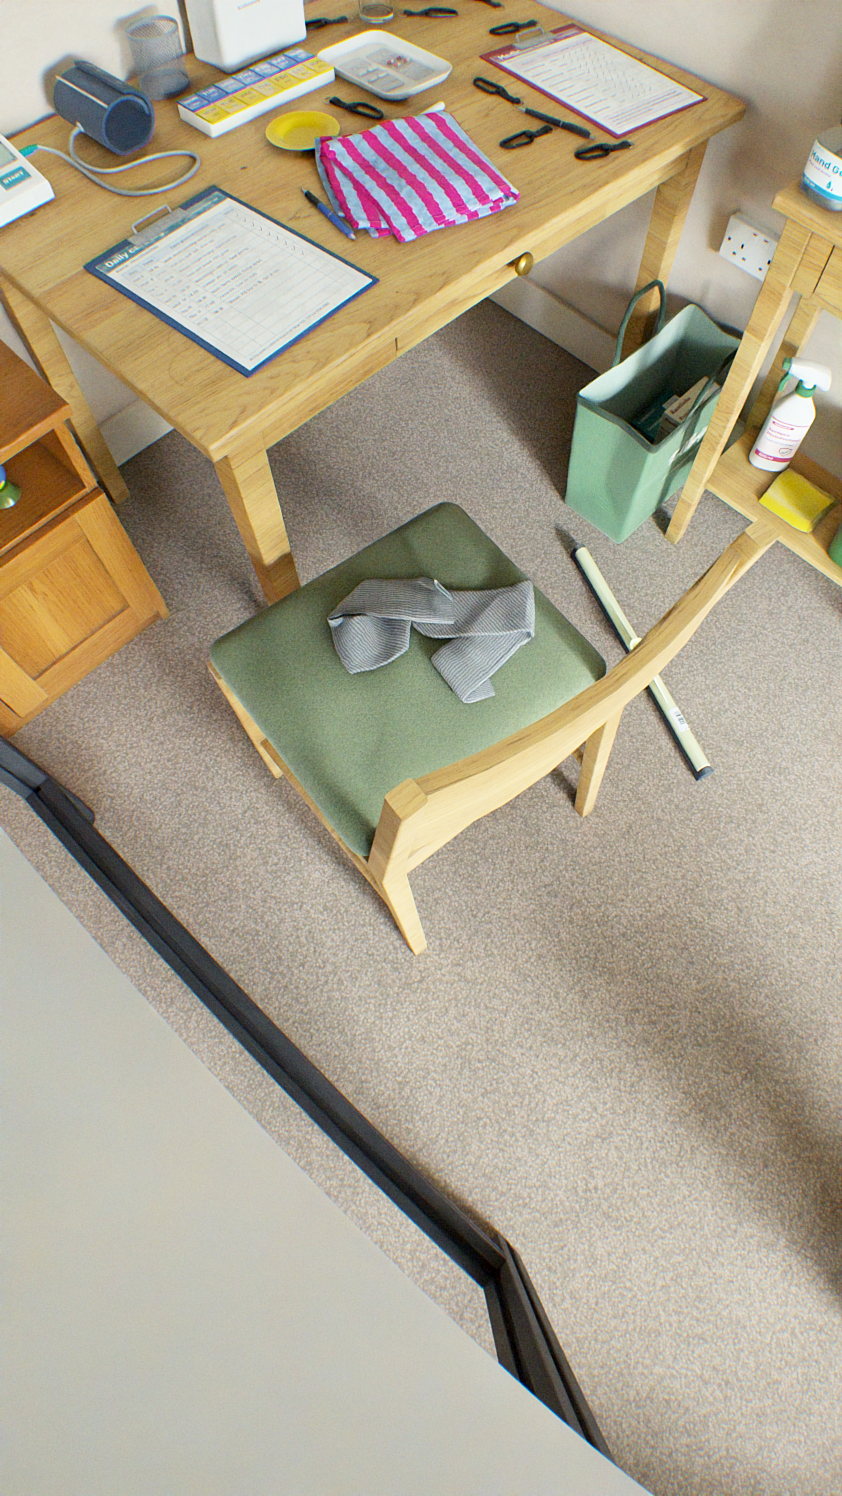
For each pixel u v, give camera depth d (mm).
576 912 1419
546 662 1105
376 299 999
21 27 1041
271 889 1404
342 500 1771
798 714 1614
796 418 1489
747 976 1389
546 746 658
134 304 975
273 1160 442
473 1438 297
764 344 1276
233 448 910
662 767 1547
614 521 1716
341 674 1077
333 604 1123
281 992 1332
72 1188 222
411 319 1003
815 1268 1193
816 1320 1159
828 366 1544
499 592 1137
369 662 1078
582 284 1845
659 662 706
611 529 1738
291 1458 185
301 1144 1234
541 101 1229
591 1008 1351
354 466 1814
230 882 1404
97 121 1056
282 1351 240
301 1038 1303
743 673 1646
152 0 1160
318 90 1211
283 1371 228
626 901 1433
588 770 1325
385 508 1769
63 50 1114
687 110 1248
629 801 1513
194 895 1390
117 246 1018
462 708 1067
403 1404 277
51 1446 122
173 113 1168
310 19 1320
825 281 1123
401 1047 1307
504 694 1080
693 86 1286
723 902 1442
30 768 1186
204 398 913
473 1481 256
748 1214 1225
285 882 1410
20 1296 158
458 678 1065
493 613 1121
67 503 1231
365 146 1096
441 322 1124
